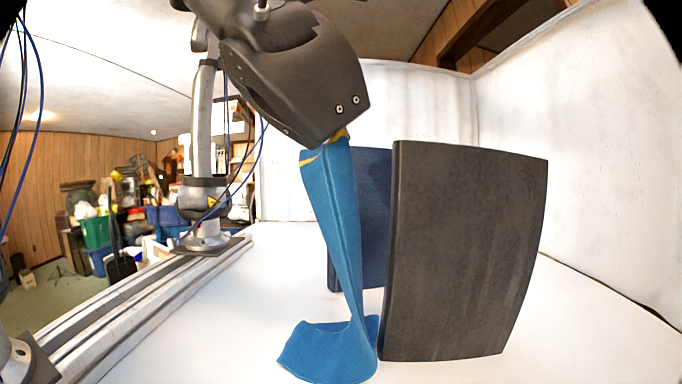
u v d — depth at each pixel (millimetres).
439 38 1136
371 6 1056
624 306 145
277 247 577
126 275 1083
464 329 176
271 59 116
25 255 1039
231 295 321
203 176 386
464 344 179
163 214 1471
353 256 173
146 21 571
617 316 137
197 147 358
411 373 177
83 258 1603
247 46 110
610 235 237
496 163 142
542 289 292
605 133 218
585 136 284
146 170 4077
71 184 1424
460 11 786
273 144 880
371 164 315
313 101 136
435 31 1160
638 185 145
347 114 154
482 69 641
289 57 120
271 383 166
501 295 163
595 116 234
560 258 404
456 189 153
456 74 743
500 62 547
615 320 133
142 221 2733
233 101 1596
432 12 1011
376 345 223
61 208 1929
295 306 304
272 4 105
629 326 102
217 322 248
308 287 364
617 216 216
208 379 156
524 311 243
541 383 117
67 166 1974
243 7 99
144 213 2631
